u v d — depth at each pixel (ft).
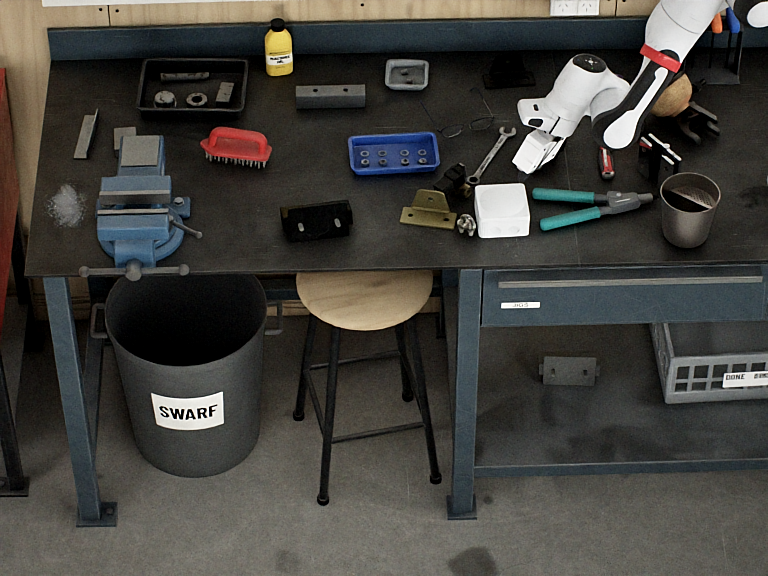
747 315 16.647
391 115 17.115
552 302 16.485
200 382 17.542
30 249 16.074
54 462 18.591
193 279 18.419
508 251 16.059
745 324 18.829
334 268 15.936
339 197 16.462
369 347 19.536
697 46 17.699
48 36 17.426
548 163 16.728
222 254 16.037
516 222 16.069
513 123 17.050
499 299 16.445
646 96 15.176
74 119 17.089
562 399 18.283
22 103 17.969
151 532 18.067
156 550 17.935
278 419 18.941
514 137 16.936
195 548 17.952
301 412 18.866
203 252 16.051
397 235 16.176
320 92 17.104
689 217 15.781
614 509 18.241
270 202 16.424
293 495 18.350
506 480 18.464
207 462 18.331
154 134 16.962
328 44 17.580
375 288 17.182
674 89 16.705
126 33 17.434
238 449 18.425
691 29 15.029
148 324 18.553
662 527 18.104
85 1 17.113
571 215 16.216
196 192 16.501
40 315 19.689
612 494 18.354
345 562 17.856
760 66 17.549
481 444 17.939
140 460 18.612
